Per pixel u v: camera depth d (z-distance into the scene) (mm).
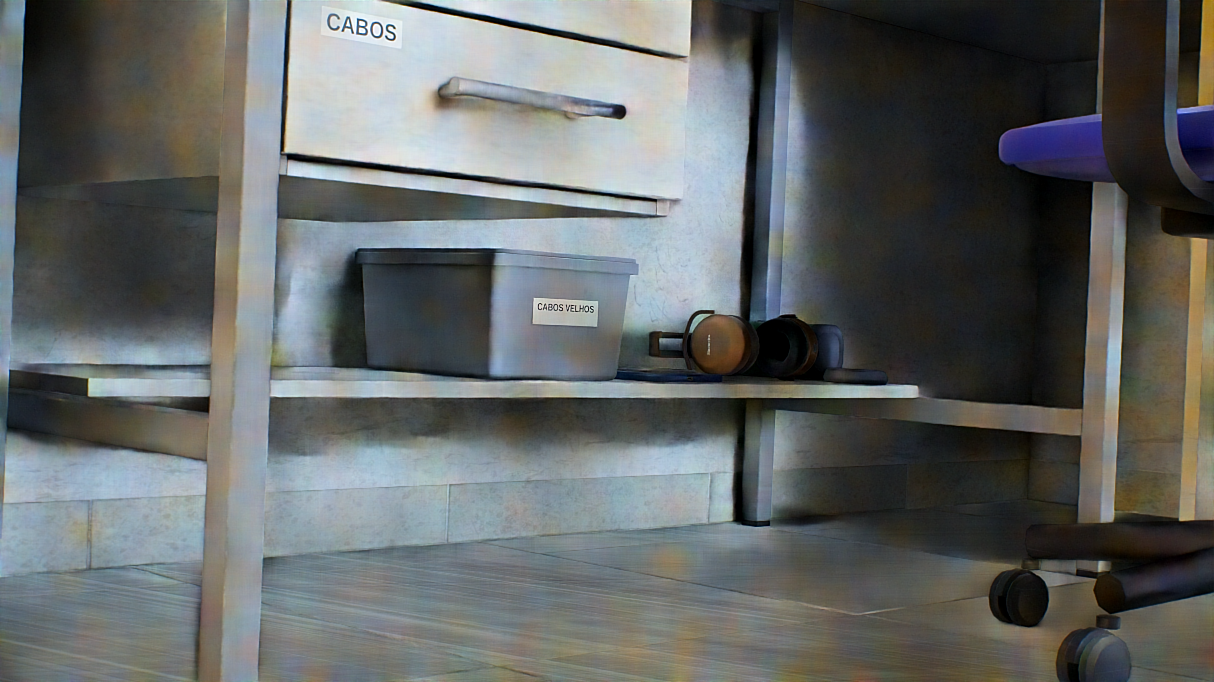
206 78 1241
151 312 1723
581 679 1277
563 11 1342
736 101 2326
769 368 2066
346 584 1673
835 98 2475
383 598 1602
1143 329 2726
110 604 1505
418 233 1956
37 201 1635
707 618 1574
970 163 2719
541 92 1272
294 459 1849
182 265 1746
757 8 2291
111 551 1700
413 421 1960
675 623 1540
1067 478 2814
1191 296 1956
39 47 1433
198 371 1576
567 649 1396
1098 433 1945
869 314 2549
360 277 1901
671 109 1431
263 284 1158
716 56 2295
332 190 1320
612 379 1804
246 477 1154
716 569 1889
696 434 2293
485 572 1793
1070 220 2825
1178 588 1316
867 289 2543
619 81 1387
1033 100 2840
